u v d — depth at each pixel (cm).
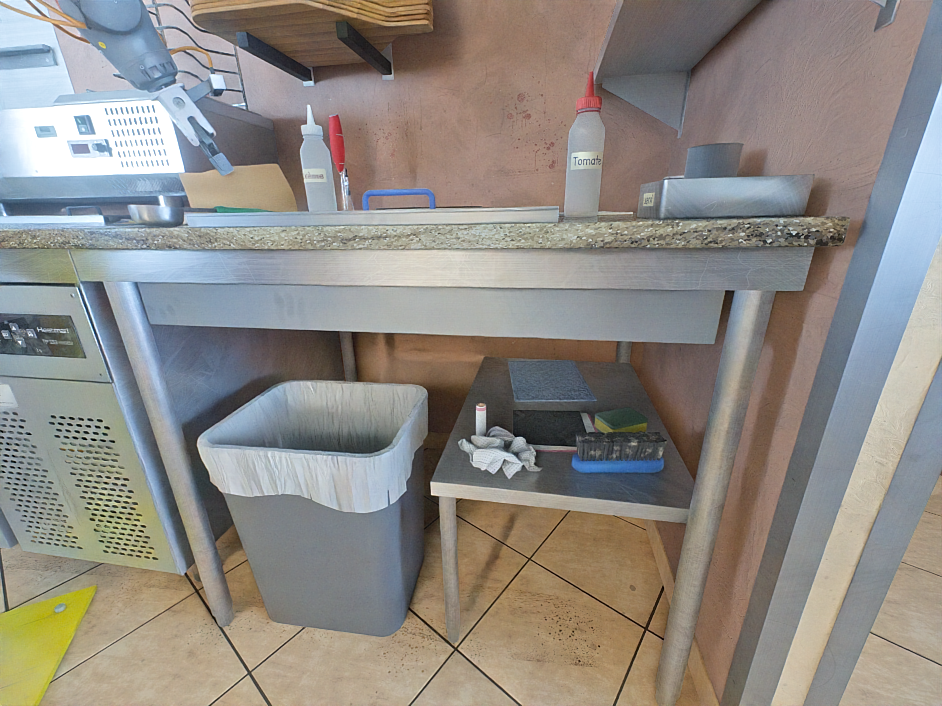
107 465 80.1
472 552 111.9
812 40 53.6
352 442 105.1
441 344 145.1
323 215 54.8
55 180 106.9
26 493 87.8
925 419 45.0
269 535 82.5
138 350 70.1
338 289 61.9
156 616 96.9
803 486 50.6
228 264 60.5
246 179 96.7
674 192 48.7
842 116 47.3
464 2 109.6
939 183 37.9
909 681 81.0
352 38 94.3
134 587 104.3
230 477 76.5
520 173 121.2
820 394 48.2
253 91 127.5
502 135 118.7
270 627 93.2
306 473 73.3
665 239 45.9
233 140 113.4
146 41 79.1
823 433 47.5
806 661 59.1
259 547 84.4
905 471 47.2
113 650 89.6
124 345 74.1
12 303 70.3
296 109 126.9
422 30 96.9
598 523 121.2
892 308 41.9
